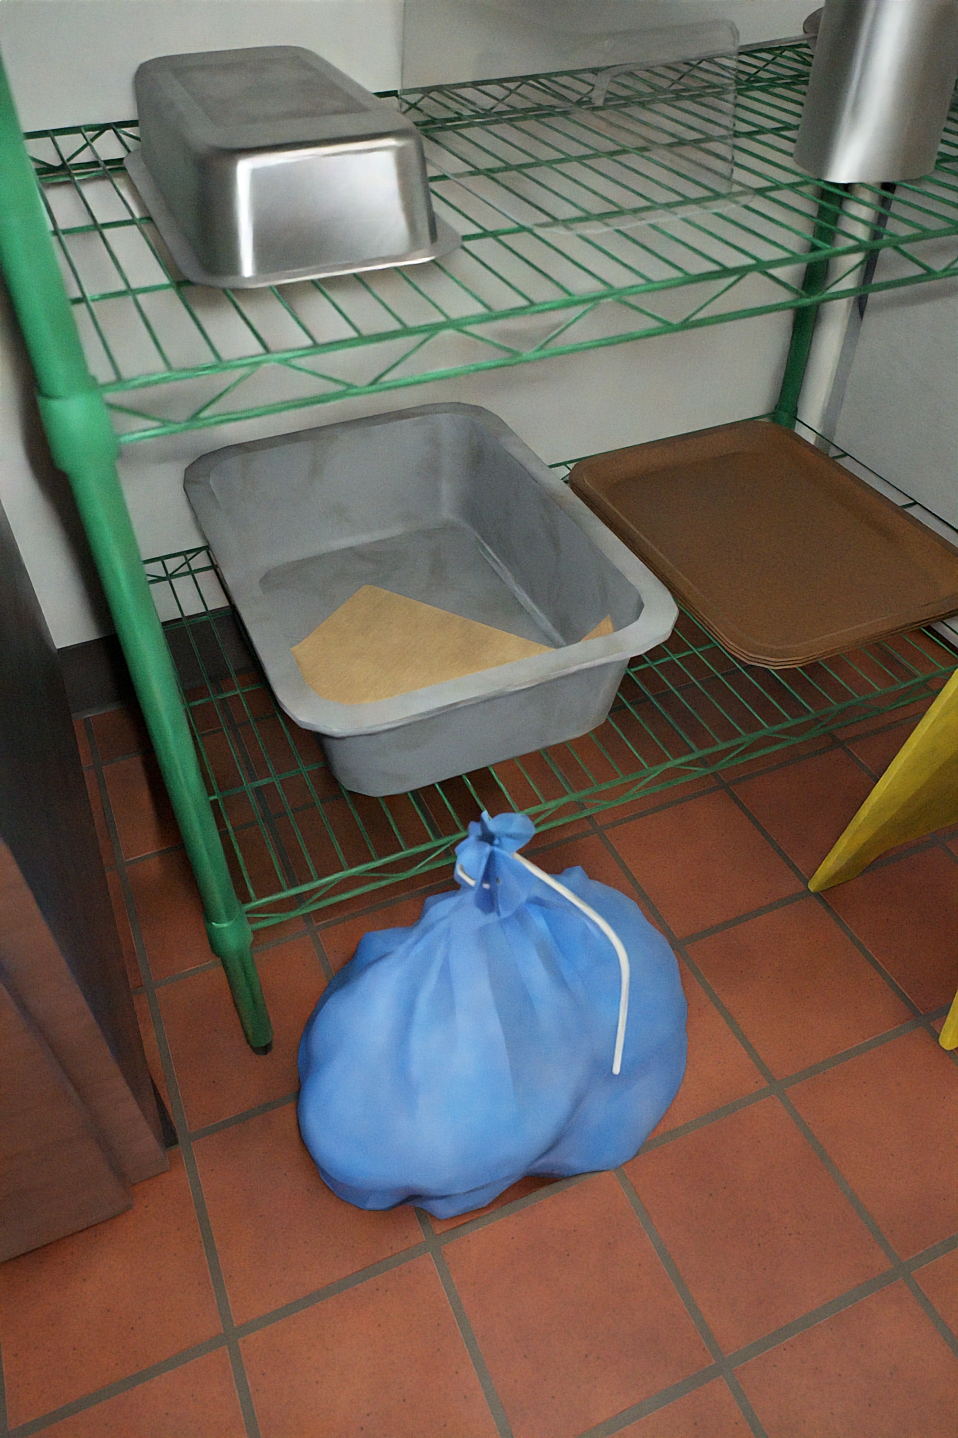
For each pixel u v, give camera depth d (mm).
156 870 1064
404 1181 648
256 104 630
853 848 973
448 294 1092
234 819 1114
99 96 858
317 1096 682
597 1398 716
